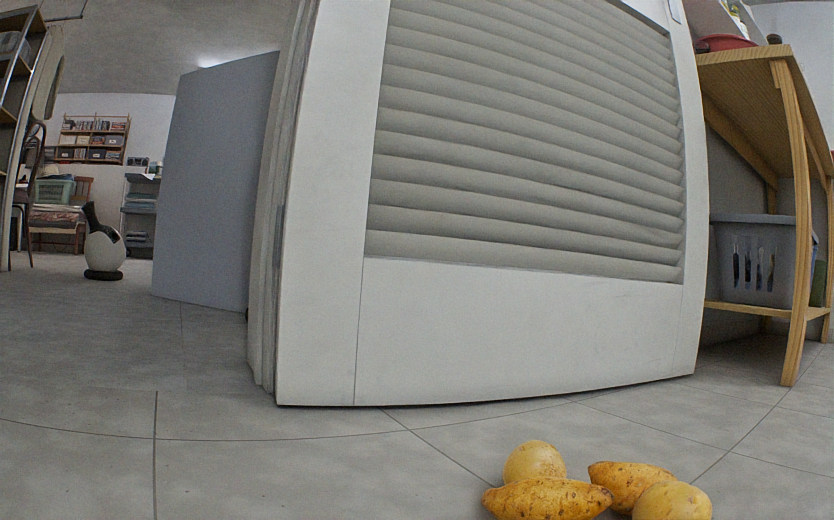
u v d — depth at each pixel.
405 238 0.665
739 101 1.084
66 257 3.289
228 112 1.482
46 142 3.990
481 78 0.698
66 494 0.257
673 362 0.882
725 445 0.480
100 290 1.538
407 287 0.660
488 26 0.696
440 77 0.664
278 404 0.609
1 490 0.202
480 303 0.700
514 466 0.388
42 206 3.449
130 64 3.625
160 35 3.098
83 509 0.249
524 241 0.748
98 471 0.320
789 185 1.664
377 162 0.647
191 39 3.297
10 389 0.410
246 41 3.483
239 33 3.300
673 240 0.876
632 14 0.830
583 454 0.511
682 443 0.515
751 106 1.079
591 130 0.779
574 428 0.610
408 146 0.664
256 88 1.443
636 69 0.815
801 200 0.725
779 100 0.934
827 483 0.264
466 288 0.691
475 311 0.698
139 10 2.548
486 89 0.692
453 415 0.661
